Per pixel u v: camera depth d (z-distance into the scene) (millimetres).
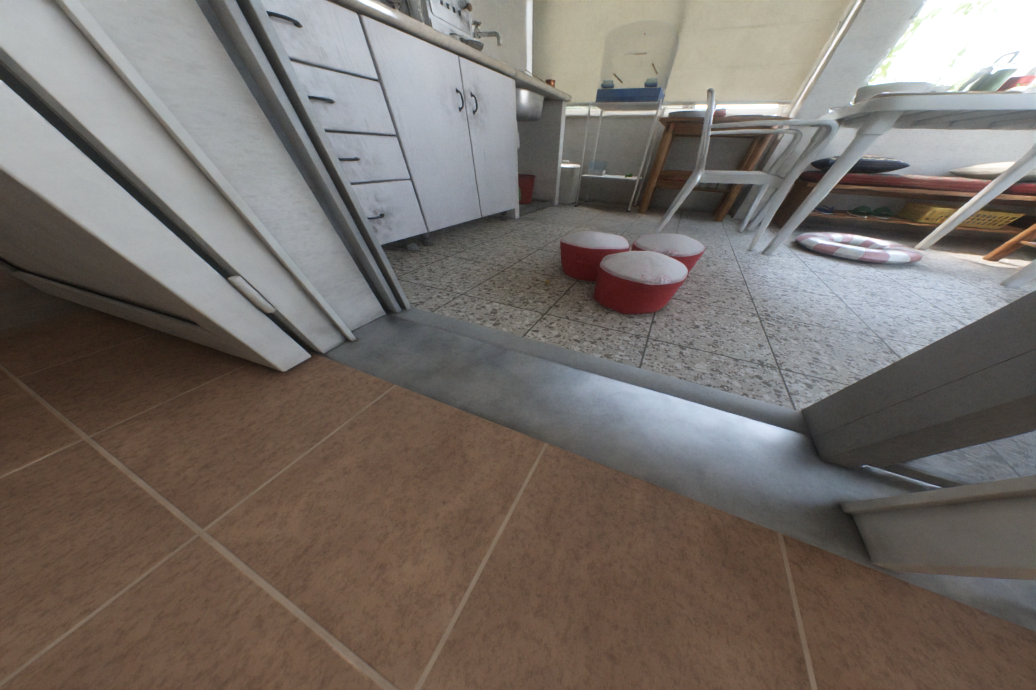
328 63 674
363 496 359
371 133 828
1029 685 247
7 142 246
